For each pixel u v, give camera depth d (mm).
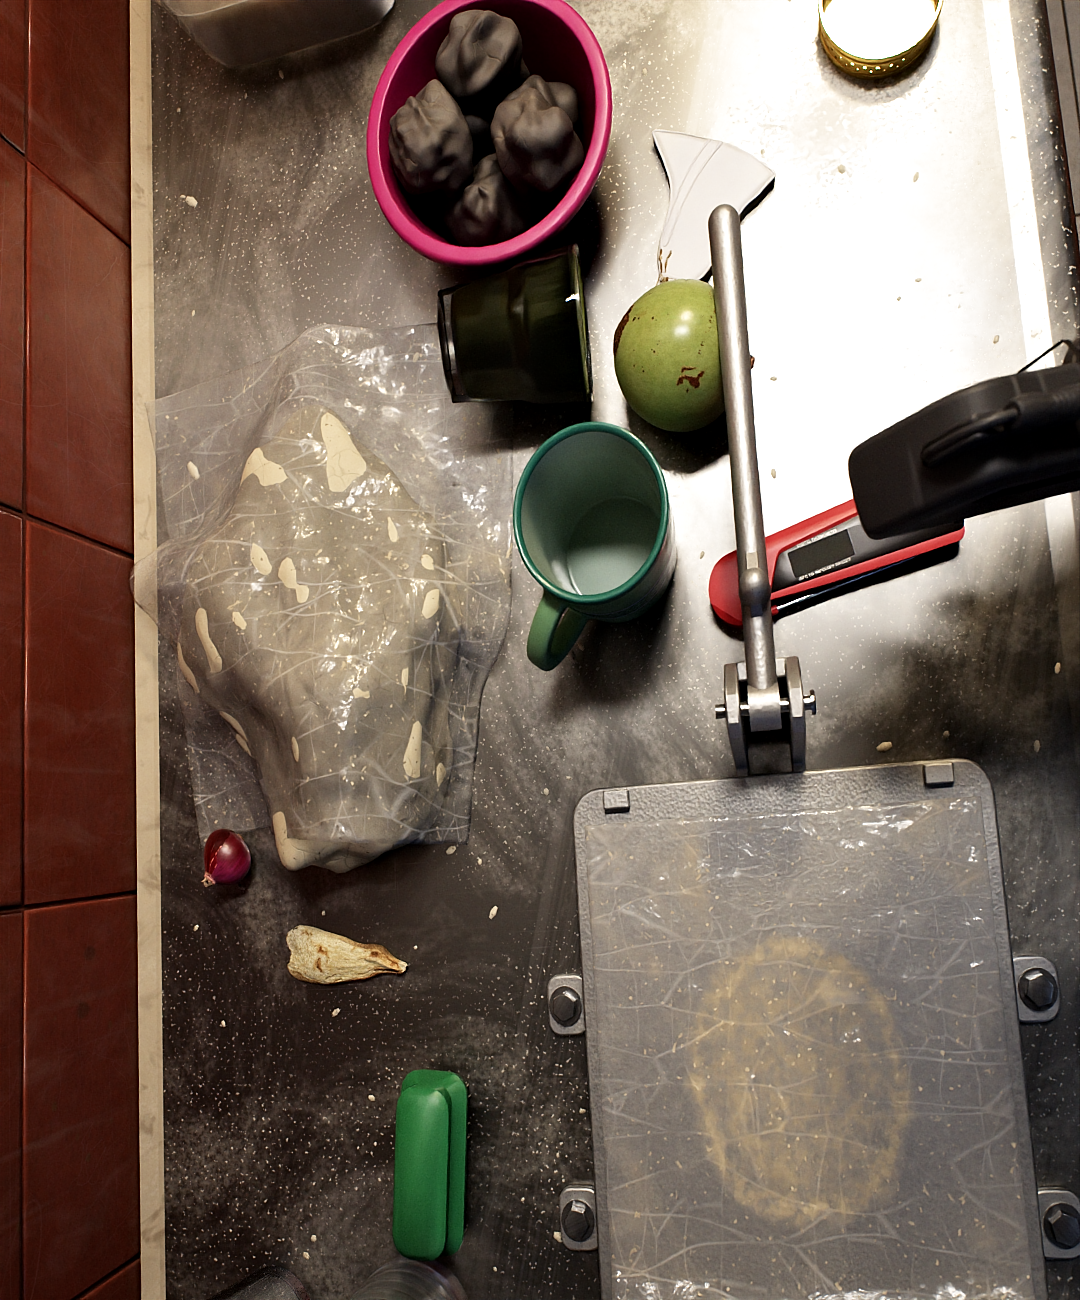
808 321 674
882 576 645
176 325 791
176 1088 724
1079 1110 588
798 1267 595
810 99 688
